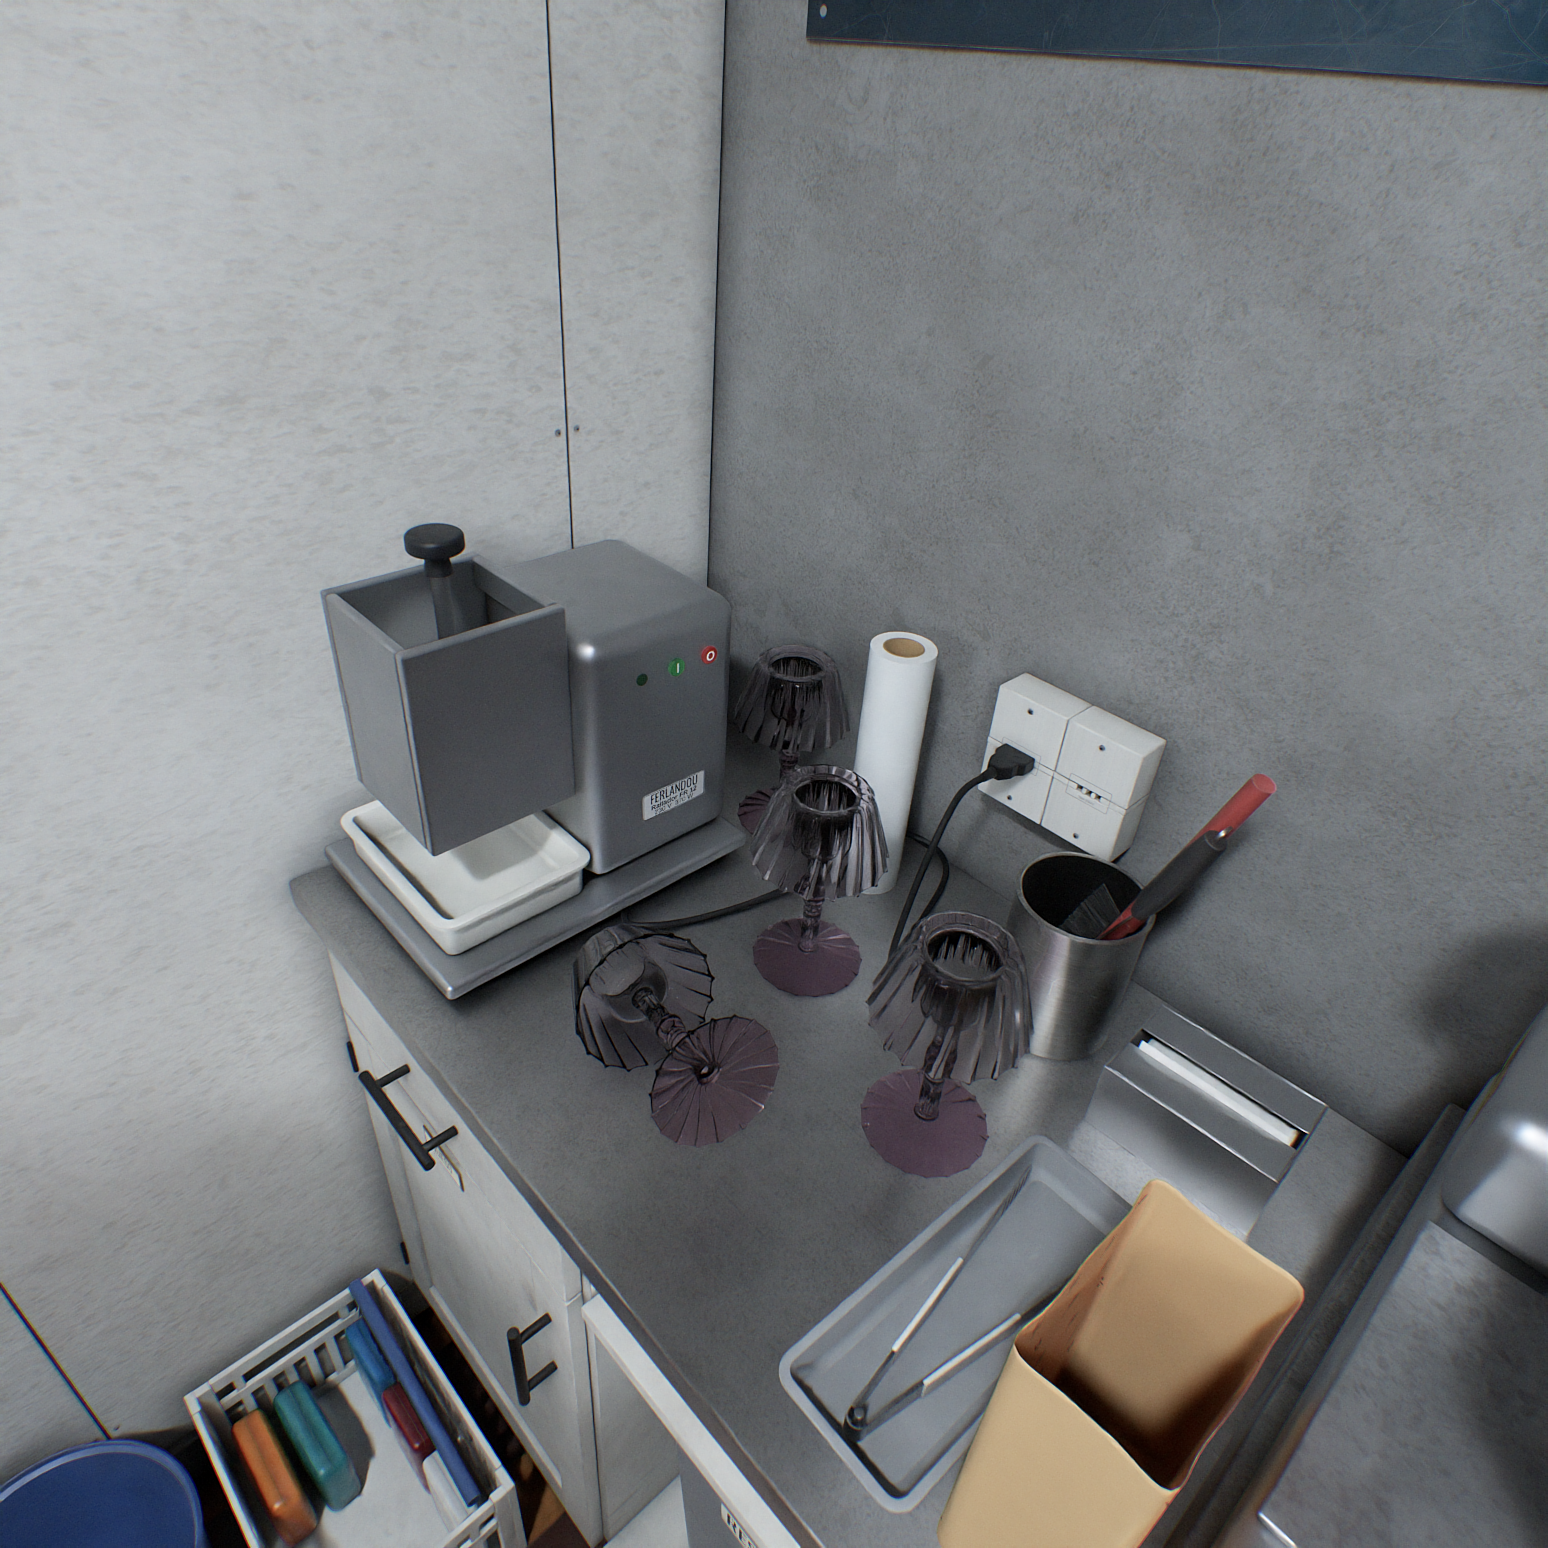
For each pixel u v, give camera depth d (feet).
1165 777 2.959
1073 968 2.793
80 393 2.427
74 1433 3.931
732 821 3.861
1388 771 2.489
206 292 2.511
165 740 2.951
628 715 3.098
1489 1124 1.777
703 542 4.086
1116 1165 2.732
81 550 2.580
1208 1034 2.831
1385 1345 1.672
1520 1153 1.725
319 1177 4.218
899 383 3.154
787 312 3.384
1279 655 2.587
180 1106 3.573
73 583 2.602
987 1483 1.754
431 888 3.294
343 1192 4.361
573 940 3.294
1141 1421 2.085
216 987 3.453
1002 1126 2.812
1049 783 3.107
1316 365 2.289
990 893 3.614
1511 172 1.922
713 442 3.888
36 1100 3.181
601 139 3.034
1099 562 2.868
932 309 2.973
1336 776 2.589
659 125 3.140
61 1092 3.229
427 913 3.004
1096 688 3.024
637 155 3.136
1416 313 2.115
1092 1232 2.552
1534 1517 1.473
